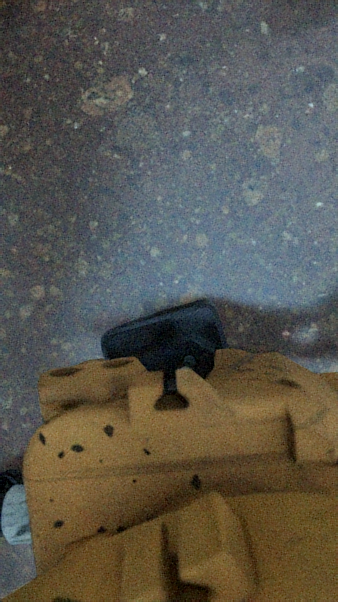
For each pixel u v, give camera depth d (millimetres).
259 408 72
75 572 66
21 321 240
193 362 154
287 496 55
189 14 227
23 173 237
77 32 232
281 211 226
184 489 74
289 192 226
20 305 240
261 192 227
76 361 238
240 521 54
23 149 236
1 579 246
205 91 227
